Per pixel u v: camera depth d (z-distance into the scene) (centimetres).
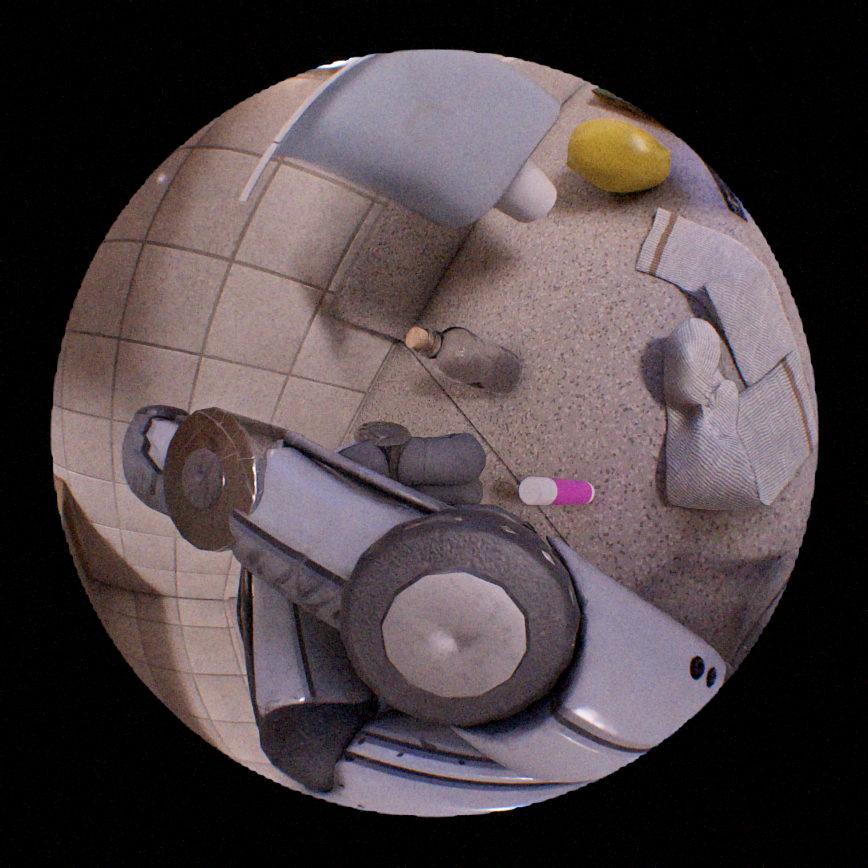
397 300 38.9
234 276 30.5
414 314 41.0
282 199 27.7
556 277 27.9
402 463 9.9
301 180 27.3
